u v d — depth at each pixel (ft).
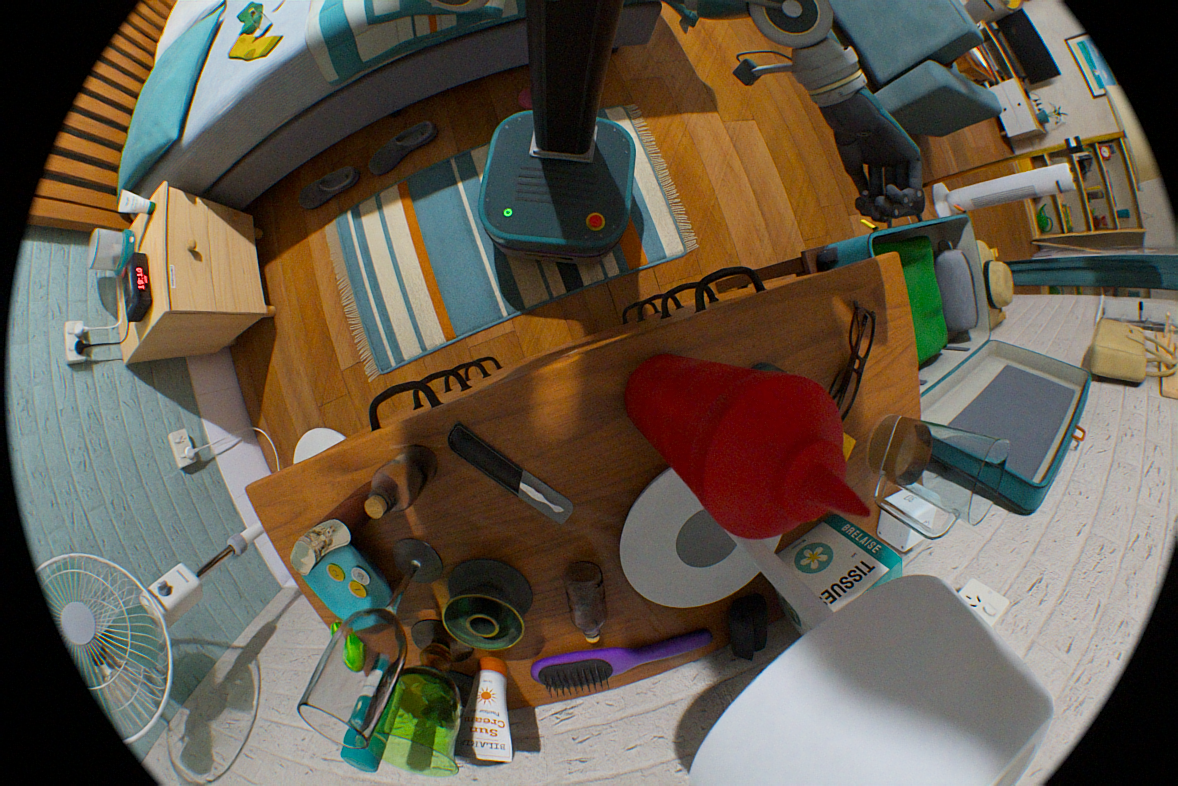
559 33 1.222
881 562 0.883
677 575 1.109
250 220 2.626
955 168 4.145
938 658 0.220
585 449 1.069
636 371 1.019
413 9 1.439
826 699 0.273
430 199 3.272
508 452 1.041
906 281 2.032
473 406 1.011
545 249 2.953
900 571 0.852
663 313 1.961
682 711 1.051
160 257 1.298
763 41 3.426
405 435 0.994
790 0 0.443
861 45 2.655
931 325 2.092
